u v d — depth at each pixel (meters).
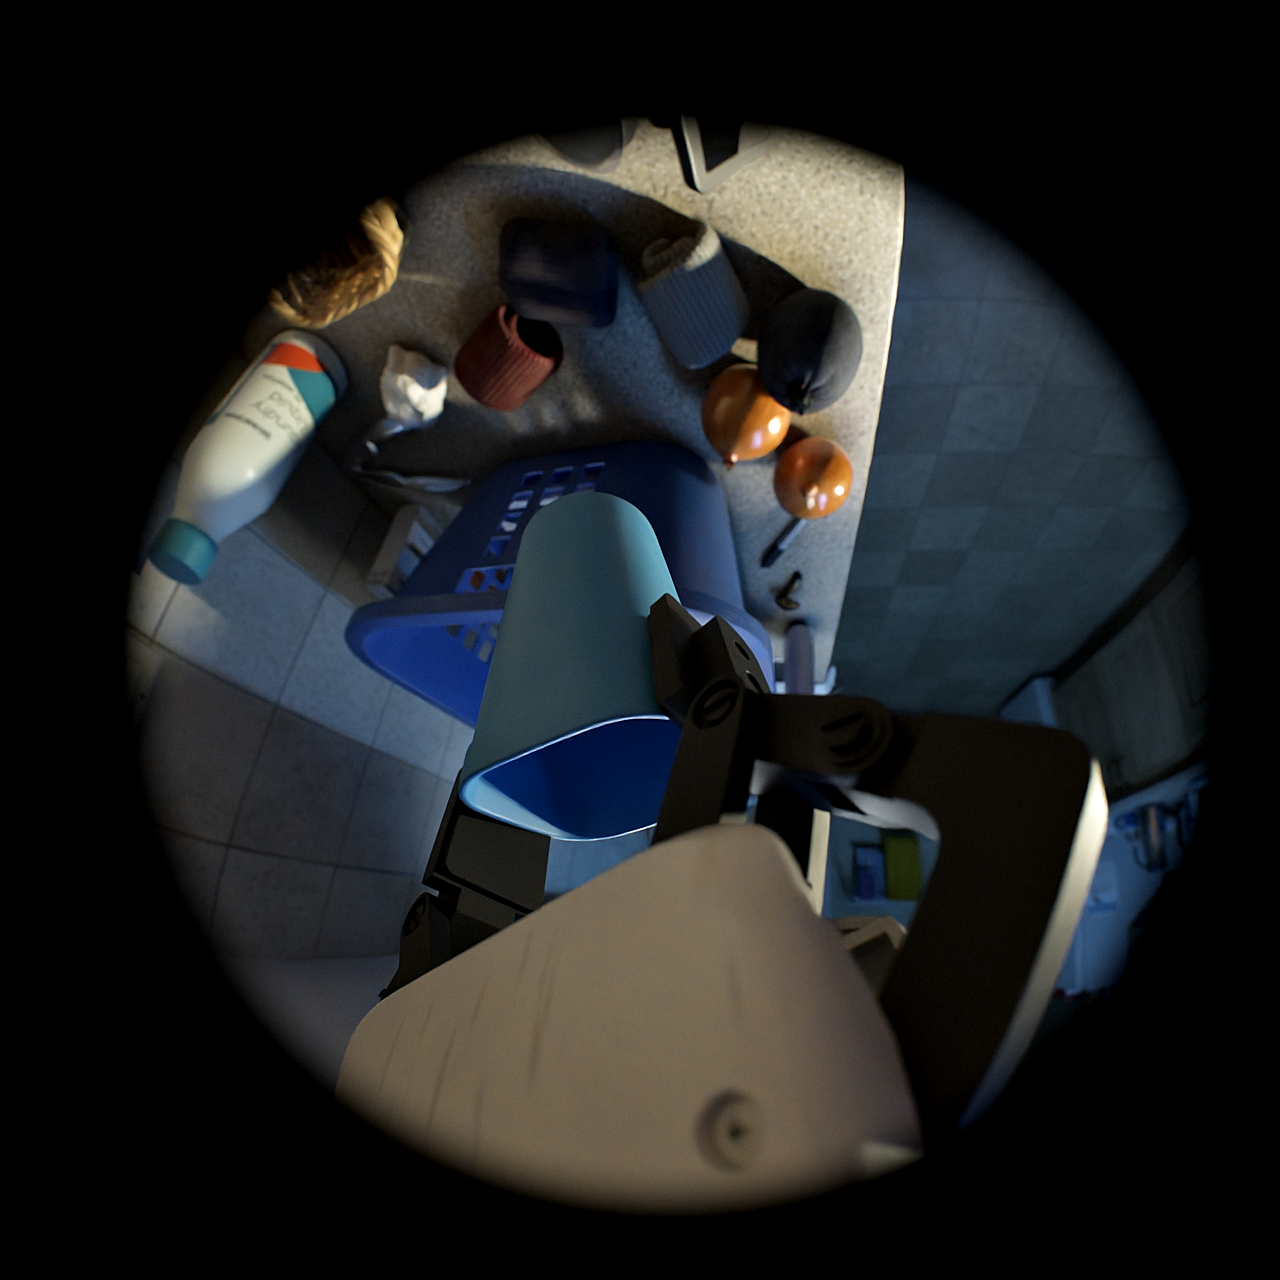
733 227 0.303
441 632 0.548
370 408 0.465
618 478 0.444
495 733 0.105
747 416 0.372
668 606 0.107
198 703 0.389
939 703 3.234
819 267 0.321
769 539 0.602
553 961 0.053
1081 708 2.275
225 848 0.406
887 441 1.452
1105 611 2.077
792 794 0.076
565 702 0.100
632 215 0.301
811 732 0.066
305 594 0.509
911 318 1.102
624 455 0.467
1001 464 1.460
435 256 0.328
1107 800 2.015
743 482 0.523
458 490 0.571
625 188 0.284
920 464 1.513
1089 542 1.701
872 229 0.290
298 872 0.488
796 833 0.077
